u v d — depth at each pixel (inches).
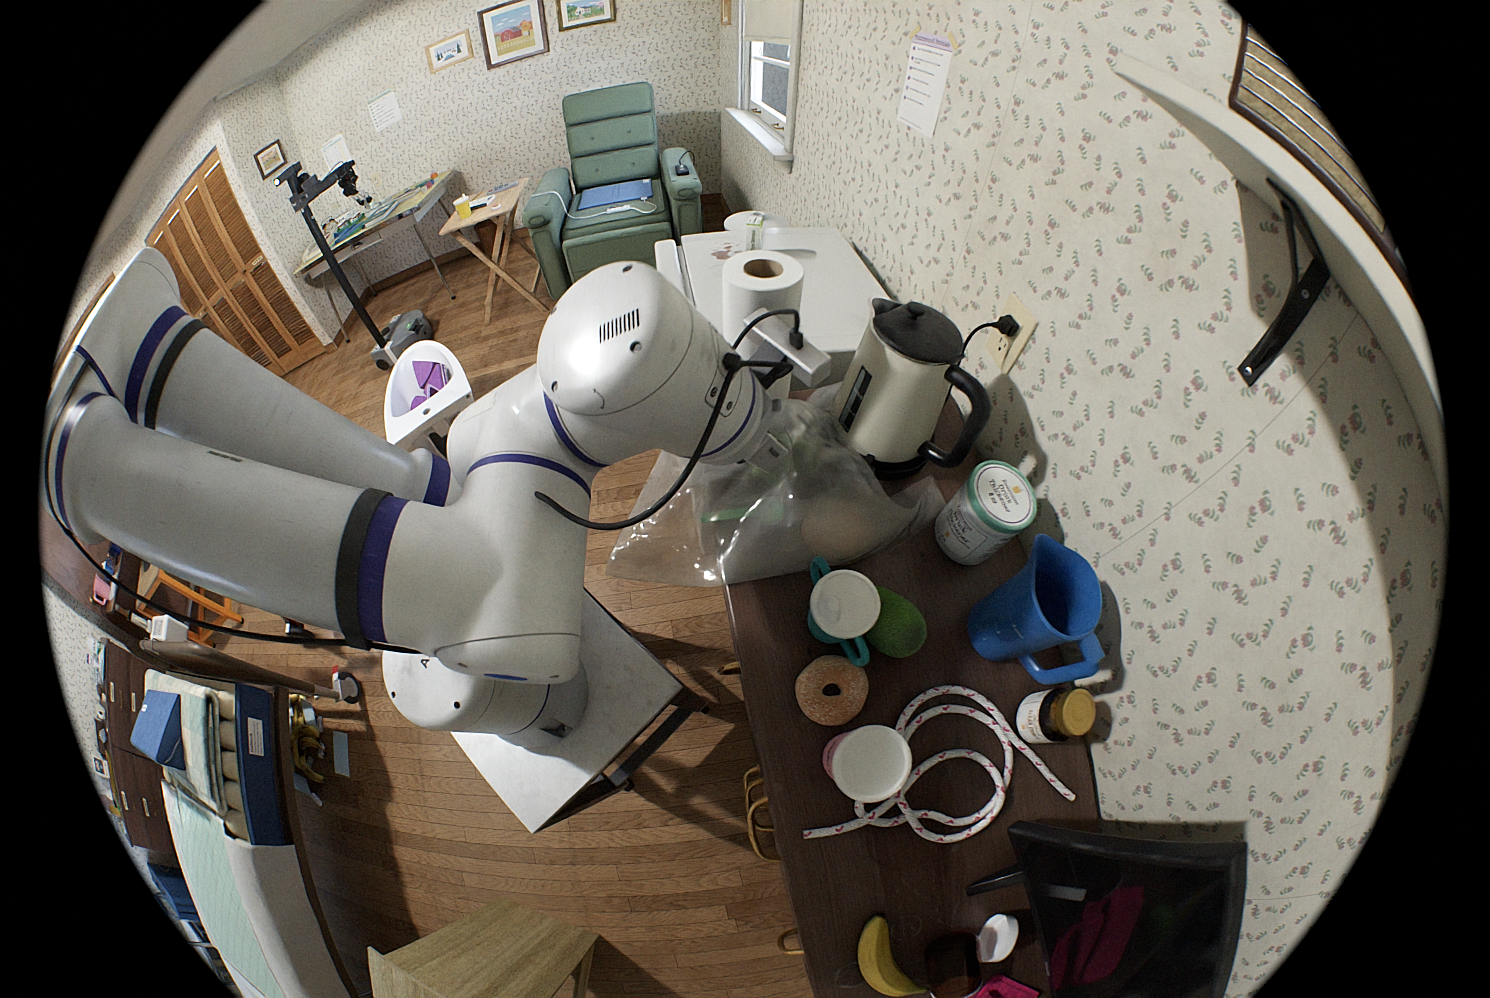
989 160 17.17
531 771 22.06
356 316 88.40
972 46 12.61
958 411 28.83
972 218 20.92
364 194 50.45
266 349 68.64
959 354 17.99
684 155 68.28
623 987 28.92
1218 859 3.48
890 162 26.88
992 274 21.17
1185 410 11.13
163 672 25.74
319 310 71.24
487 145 71.34
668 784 42.98
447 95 53.61
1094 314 14.80
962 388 18.16
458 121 61.68
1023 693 18.88
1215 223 6.44
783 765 17.73
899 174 26.45
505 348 75.57
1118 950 5.57
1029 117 12.67
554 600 9.74
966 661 19.85
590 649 25.99
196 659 19.37
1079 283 15.04
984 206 19.43
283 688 29.32
